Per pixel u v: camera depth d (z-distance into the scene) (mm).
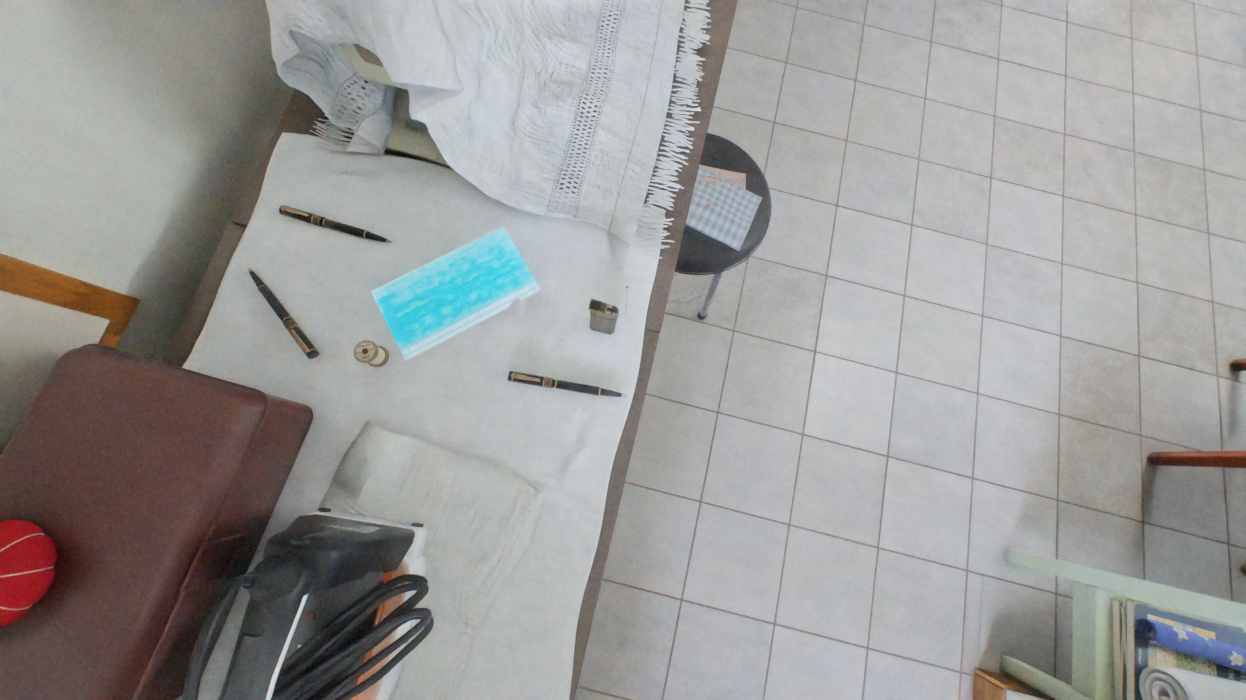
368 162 562
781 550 1204
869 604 1187
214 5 555
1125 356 1386
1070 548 1248
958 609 1197
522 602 463
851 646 1162
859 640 1166
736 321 1341
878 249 1419
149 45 499
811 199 1447
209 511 379
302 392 498
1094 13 1687
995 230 1458
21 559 330
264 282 521
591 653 1125
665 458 1241
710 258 890
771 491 1237
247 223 539
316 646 370
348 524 421
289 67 441
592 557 477
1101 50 1650
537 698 445
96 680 339
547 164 570
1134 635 960
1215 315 1434
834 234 1422
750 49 1562
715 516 1214
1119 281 1442
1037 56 1627
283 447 451
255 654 305
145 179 529
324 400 497
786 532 1215
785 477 1247
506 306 532
